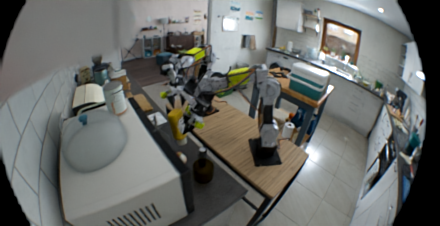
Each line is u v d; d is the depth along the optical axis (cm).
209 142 80.1
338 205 116.3
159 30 600.8
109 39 12.1
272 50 336.3
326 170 164.4
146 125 48.9
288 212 124.2
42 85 35.7
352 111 228.9
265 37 376.9
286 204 132.7
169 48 580.4
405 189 27.0
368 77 215.0
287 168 65.6
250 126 92.2
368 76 214.4
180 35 632.8
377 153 120.6
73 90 99.0
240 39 326.8
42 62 7.9
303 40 319.8
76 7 8.2
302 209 124.3
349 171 154.9
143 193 29.3
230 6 270.3
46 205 16.0
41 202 14.5
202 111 64.1
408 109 96.3
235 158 71.5
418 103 67.3
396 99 127.5
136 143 41.5
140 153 38.6
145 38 552.7
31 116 23.9
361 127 216.2
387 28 130.7
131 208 28.7
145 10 519.9
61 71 67.5
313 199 132.1
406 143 63.1
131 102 60.7
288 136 171.1
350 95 225.9
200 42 752.4
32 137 22.0
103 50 12.2
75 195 23.5
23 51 5.6
